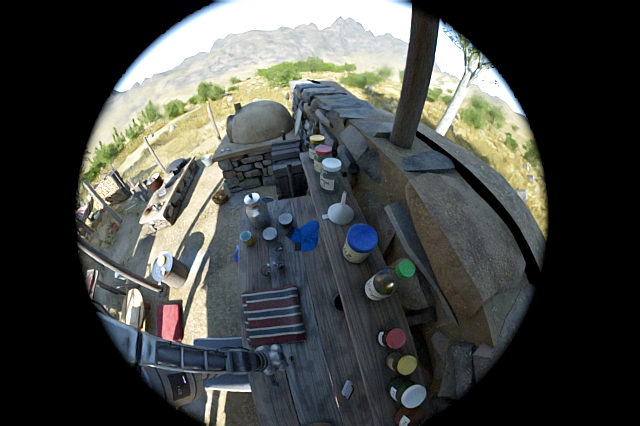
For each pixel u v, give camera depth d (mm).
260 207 996
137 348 104
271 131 2018
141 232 2050
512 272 164
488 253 210
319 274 900
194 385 368
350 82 11285
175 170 2470
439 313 286
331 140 889
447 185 344
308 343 656
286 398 448
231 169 2175
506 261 185
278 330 683
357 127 606
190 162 2792
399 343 247
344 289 417
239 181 2422
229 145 2120
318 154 636
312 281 875
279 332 676
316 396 459
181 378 332
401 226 387
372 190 607
